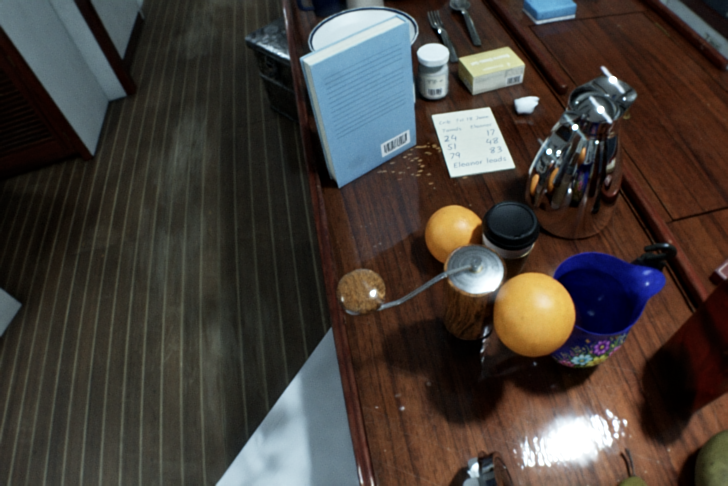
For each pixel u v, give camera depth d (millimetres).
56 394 1400
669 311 554
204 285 1570
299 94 834
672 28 892
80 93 2009
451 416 523
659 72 813
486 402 526
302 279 1537
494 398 528
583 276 520
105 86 2226
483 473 425
